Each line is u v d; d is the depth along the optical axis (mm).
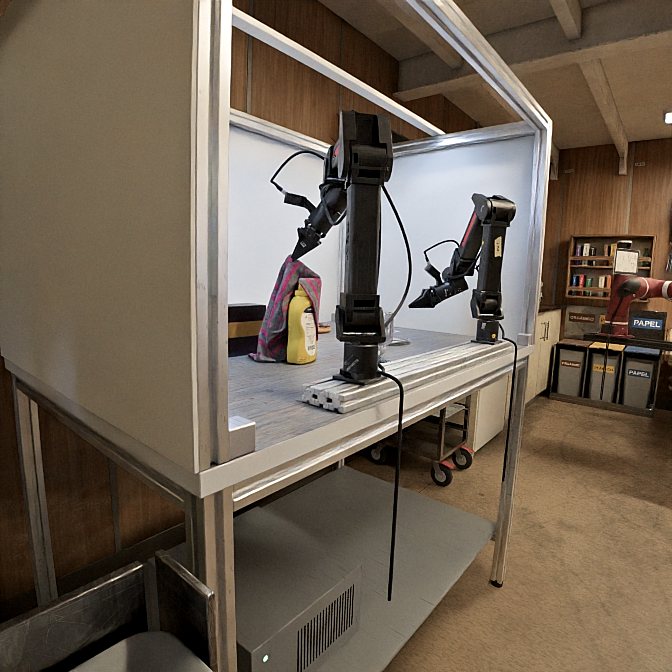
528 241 1387
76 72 567
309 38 1968
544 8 1949
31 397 884
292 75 1915
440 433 2245
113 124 502
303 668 897
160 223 446
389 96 2521
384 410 727
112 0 487
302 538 1131
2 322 936
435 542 1438
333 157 897
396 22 2148
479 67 942
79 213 588
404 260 1734
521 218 1432
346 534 1472
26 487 998
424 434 2586
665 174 3628
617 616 1385
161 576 356
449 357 984
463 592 1512
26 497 1006
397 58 2531
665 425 3355
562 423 3374
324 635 945
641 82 2616
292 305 986
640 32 1789
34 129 698
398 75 2571
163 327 459
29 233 750
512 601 1466
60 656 295
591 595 1490
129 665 313
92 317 585
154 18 428
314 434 591
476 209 1243
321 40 2031
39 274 727
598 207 3993
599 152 3941
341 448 669
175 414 459
